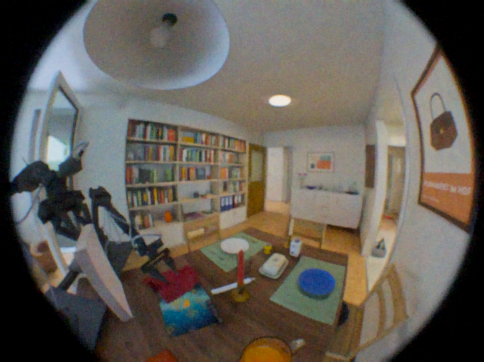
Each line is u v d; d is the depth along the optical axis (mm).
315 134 2959
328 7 291
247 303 397
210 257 719
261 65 1091
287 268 621
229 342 211
